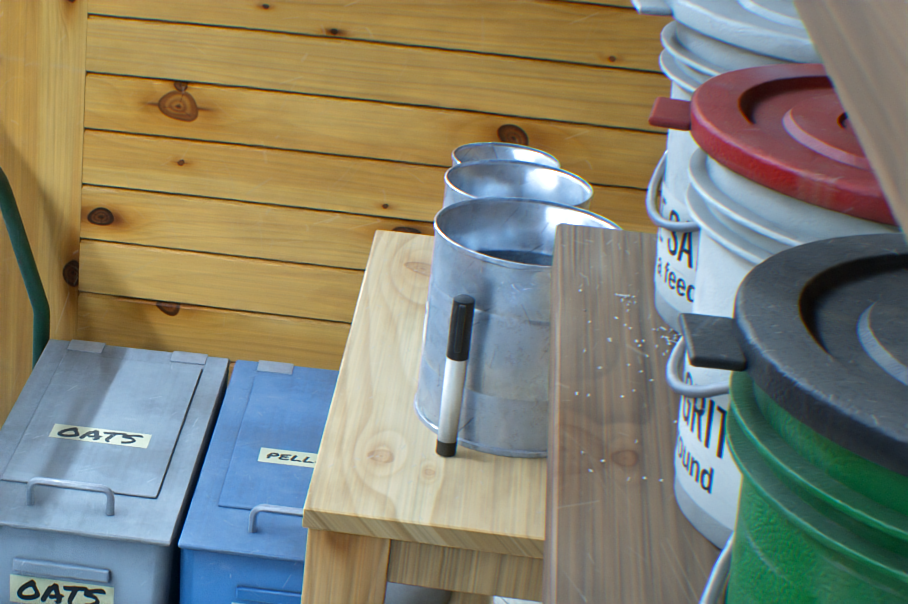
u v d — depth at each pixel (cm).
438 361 157.4
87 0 276.7
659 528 87.8
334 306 288.5
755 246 79.7
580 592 82.5
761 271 65.0
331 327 290.0
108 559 237.4
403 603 201.0
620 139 269.1
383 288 187.3
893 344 60.2
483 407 155.1
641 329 108.8
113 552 236.8
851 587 58.0
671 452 94.9
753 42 96.8
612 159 270.6
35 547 238.5
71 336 299.3
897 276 66.7
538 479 152.6
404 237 200.1
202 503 242.4
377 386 167.0
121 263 292.7
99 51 279.6
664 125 83.7
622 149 269.7
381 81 272.9
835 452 57.4
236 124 280.0
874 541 56.8
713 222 82.2
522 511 147.7
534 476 153.0
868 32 25.7
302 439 258.7
